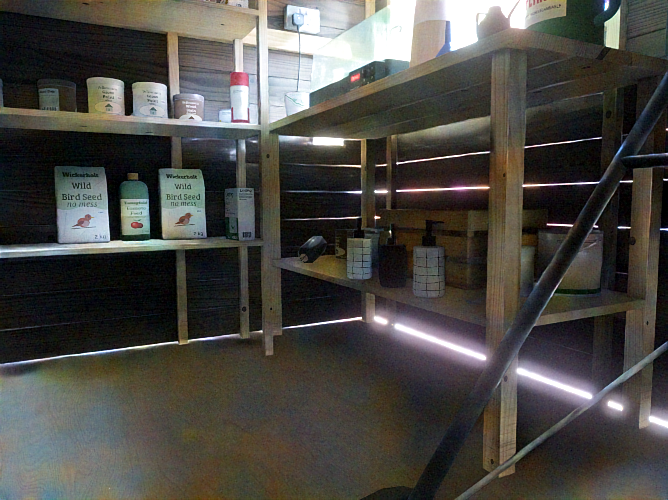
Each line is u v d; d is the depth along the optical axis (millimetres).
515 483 988
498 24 1029
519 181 966
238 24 1799
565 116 1439
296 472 1034
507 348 584
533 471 1031
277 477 1015
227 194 1828
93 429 1238
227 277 2079
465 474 1022
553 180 1485
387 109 1535
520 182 967
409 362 1739
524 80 951
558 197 1473
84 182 1694
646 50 1233
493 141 974
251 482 998
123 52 1831
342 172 2287
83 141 1795
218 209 2038
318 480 1003
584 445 1139
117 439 1185
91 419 1296
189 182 1850
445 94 1327
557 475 1015
